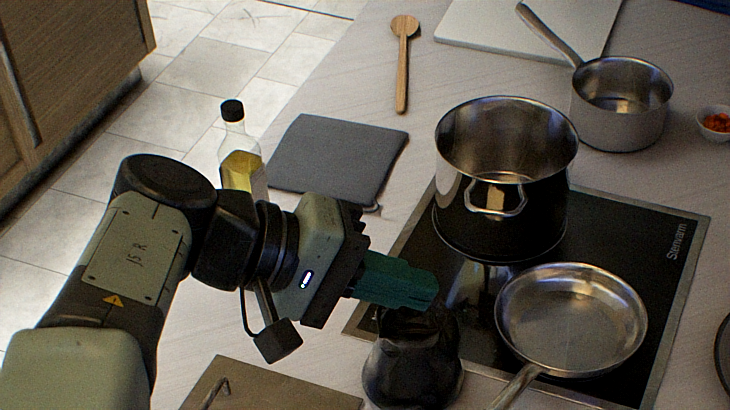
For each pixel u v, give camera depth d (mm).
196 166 3018
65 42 2805
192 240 713
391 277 792
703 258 1424
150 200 675
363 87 1687
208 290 1377
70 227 2839
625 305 1331
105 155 3049
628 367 1288
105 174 2991
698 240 1444
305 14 3571
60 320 526
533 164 1498
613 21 1801
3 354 2532
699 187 1525
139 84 3289
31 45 2678
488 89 1686
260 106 3215
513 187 1312
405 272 805
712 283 1392
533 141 1469
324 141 1570
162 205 677
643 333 1272
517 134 1471
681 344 1318
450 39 1761
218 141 3097
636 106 1649
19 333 516
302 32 3496
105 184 2962
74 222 2853
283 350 707
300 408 1238
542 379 1274
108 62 3017
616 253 1425
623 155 1574
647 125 1538
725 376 1255
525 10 1648
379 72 1716
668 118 1637
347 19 3553
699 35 1797
